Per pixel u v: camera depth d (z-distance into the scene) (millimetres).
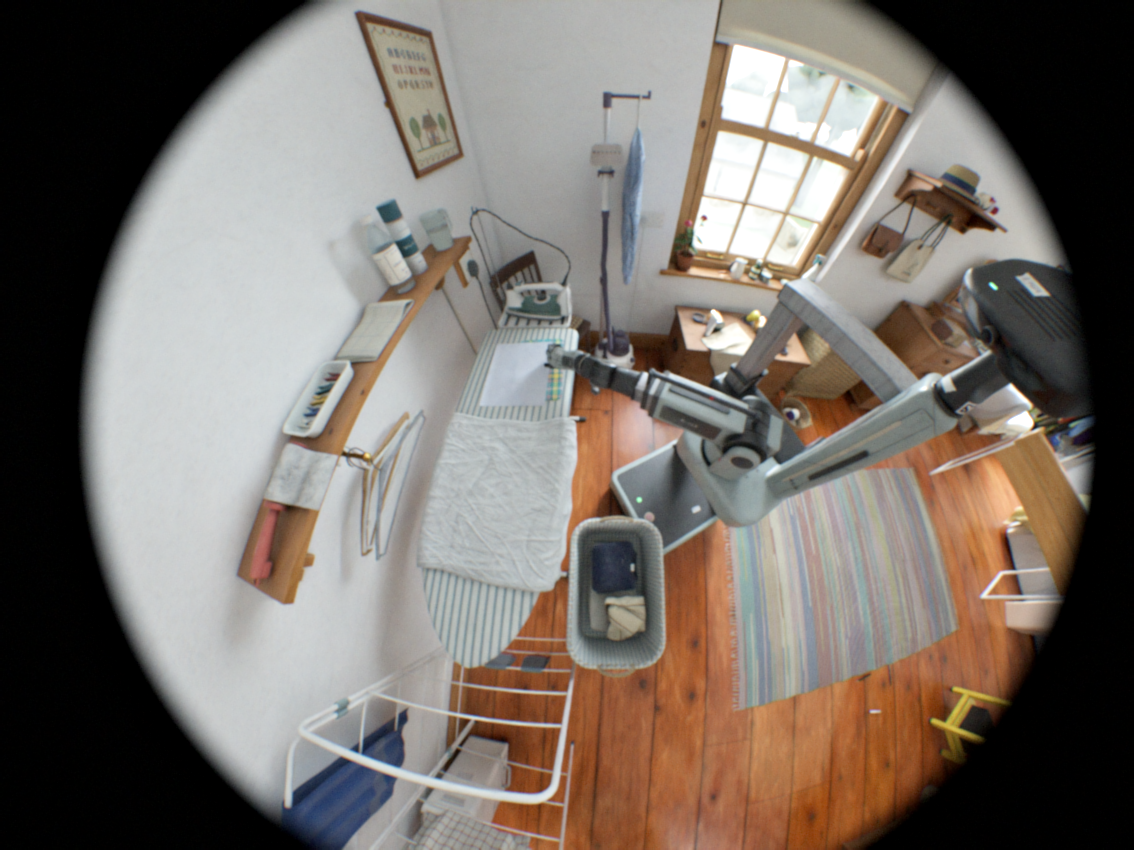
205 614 170
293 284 332
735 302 1533
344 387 408
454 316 978
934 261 860
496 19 404
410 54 351
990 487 1236
